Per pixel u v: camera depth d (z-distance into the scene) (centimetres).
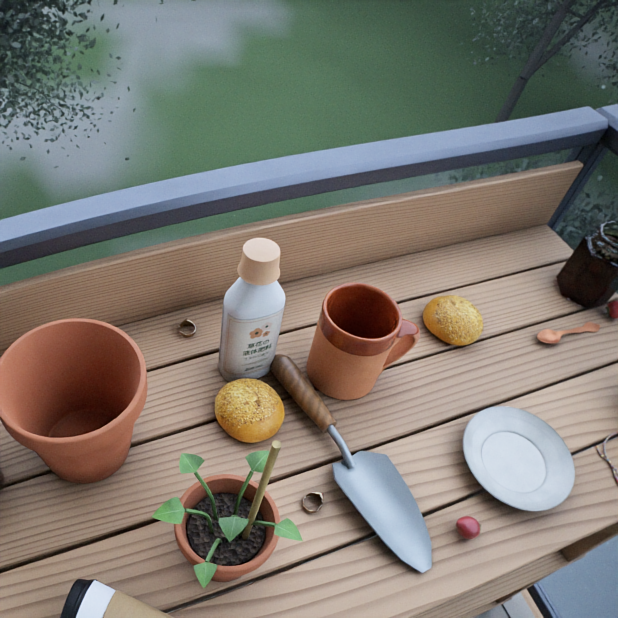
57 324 52.7
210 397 63.0
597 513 55.2
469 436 58.2
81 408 61.3
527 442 58.9
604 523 54.6
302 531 55.0
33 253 57.1
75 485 57.9
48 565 53.7
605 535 80.6
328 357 58.1
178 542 46.9
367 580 52.5
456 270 73.2
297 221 63.2
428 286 71.6
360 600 51.5
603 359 65.6
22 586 52.7
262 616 51.0
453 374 64.3
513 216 74.6
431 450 59.3
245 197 60.1
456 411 61.8
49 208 57.7
